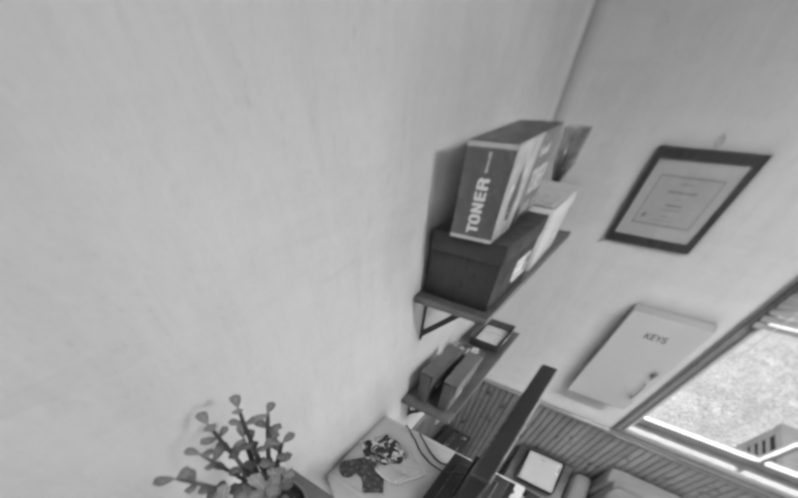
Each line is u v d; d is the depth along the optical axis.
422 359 1.076
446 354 1.048
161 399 0.369
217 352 0.397
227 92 0.268
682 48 0.697
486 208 0.546
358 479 0.907
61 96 0.201
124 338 0.304
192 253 0.313
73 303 0.260
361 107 0.378
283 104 0.308
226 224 0.324
